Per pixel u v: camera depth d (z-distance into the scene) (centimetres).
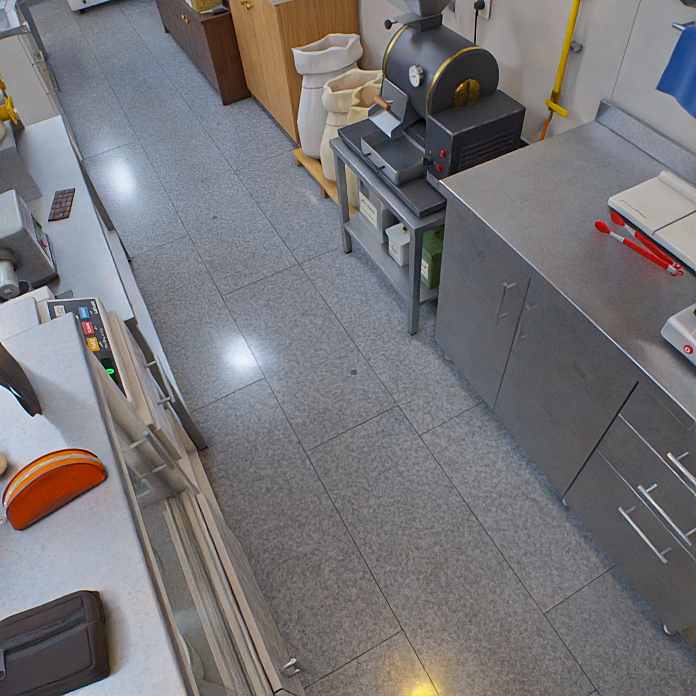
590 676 158.0
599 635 164.4
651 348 118.8
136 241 289.7
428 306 248.4
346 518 192.6
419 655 165.0
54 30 474.7
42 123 216.2
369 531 189.3
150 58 421.9
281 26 266.7
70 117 375.8
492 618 169.8
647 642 162.0
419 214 188.2
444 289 192.4
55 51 446.5
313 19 271.4
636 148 162.5
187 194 311.1
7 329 120.9
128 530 65.3
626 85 158.7
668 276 131.0
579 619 167.6
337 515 193.5
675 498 126.7
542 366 156.0
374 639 168.7
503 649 164.3
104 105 382.0
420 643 167.0
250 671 110.6
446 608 172.6
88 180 239.9
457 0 208.6
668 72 138.3
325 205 296.2
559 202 149.7
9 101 173.0
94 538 65.0
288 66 283.0
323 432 213.7
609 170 156.8
